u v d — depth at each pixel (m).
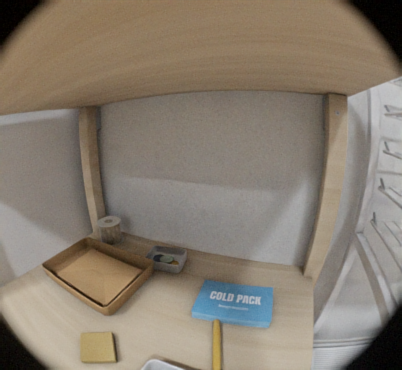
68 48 0.103
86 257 0.399
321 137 0.328
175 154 0.448
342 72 0.148
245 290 0.313
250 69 0.200
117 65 0.169
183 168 0.449
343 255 0.356
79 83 0.211
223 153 0.408
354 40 0.077
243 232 0.434
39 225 0.419
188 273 0.387
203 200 0.451
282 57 0.147
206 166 0.429
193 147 0.429
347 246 0.324
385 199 0.295
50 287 0.300
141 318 0.271
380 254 0.316
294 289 0.317
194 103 0.403
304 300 0.286
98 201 0.525
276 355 0.193
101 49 0.121
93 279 0.337
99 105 0.474
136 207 0.528
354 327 0.370
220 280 0.364
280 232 0.403
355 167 0.313
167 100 0.423
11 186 0.340
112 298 0.298
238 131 0.386
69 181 0.511
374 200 0.307
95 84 0.235
